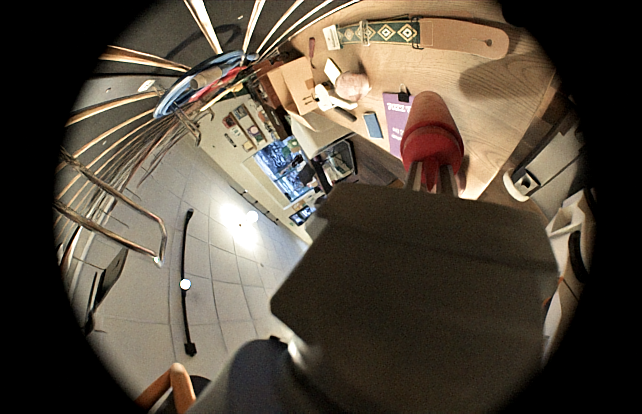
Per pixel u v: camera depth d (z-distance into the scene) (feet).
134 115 0.409
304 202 22.909
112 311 1.058
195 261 4.960
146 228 3.292
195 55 0.411
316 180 18.750
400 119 1.068
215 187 10.006
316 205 0.288
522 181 1.178
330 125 3.525
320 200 0.289
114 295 1.310
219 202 9.563
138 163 0.727
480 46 0.224
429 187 0.252
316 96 1.853
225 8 0.189
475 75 0.367
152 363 1.171
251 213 10.504
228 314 4.800
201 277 4.782
